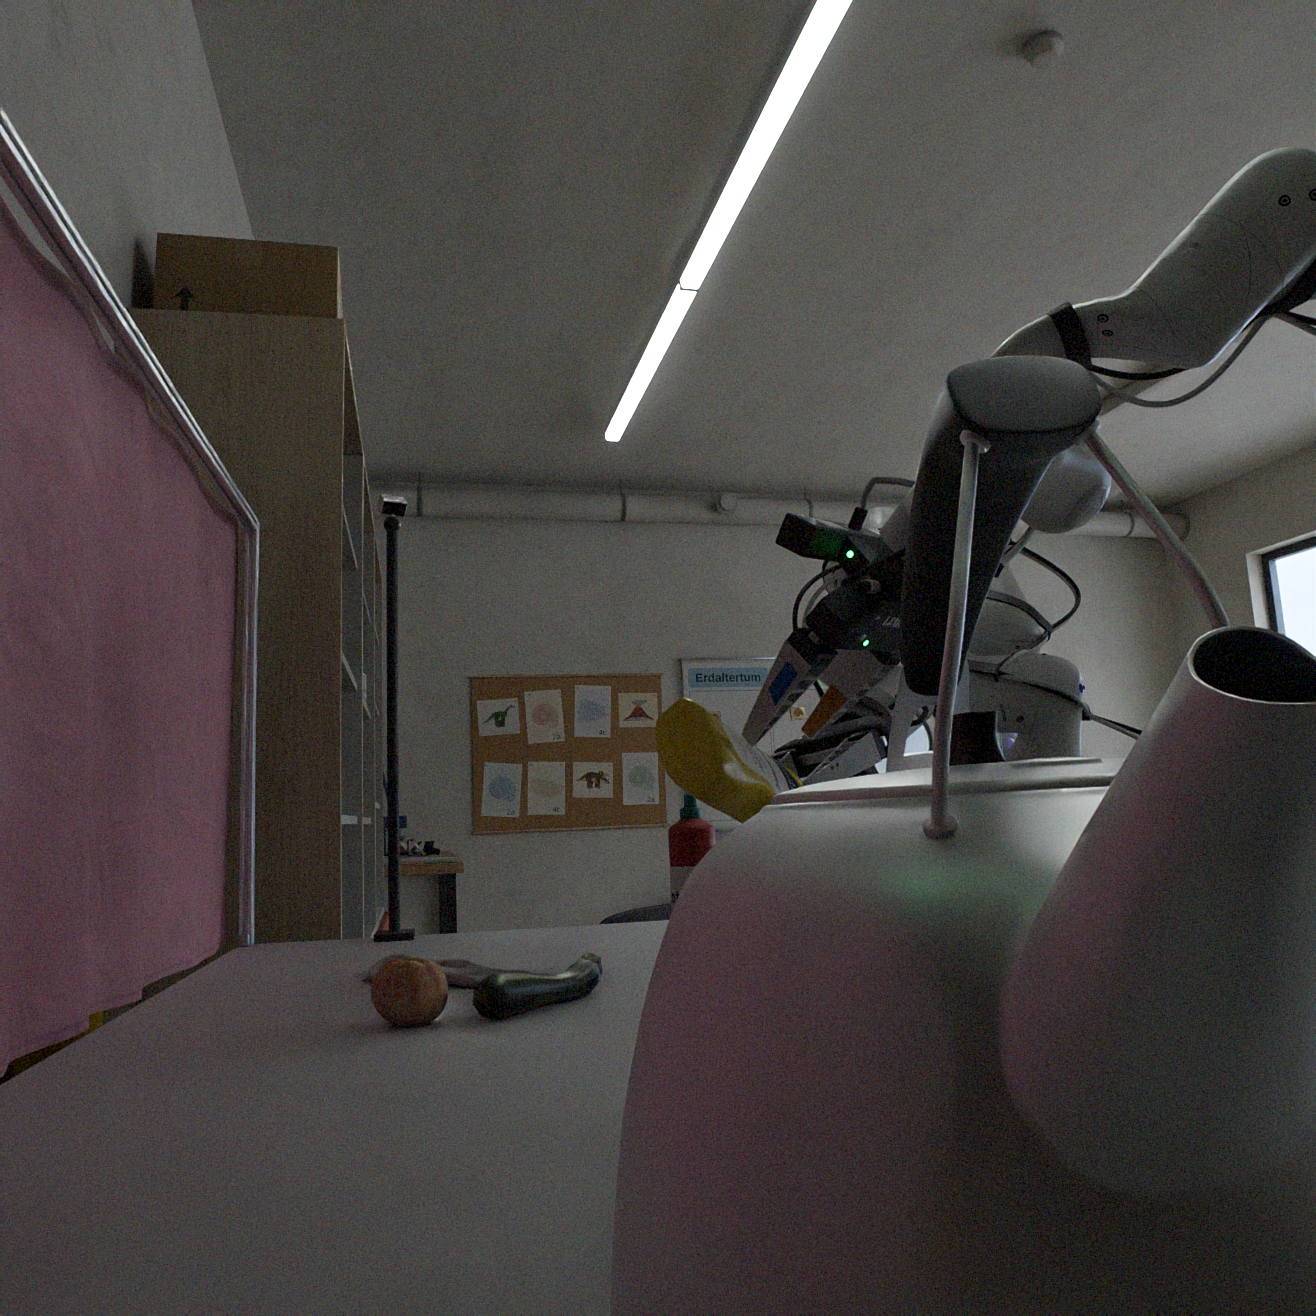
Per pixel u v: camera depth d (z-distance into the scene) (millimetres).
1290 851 139
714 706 5912
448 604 5667
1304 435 5492
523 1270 384
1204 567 6497
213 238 1896
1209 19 2439
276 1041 822
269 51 2443
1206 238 704
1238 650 148
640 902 5657
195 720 1345
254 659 1578
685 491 6102
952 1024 192
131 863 1037
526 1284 372
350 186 3012
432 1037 821
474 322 3904
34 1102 643
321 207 3108
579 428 5039
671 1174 227
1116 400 4810
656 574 5978
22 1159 527
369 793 3053
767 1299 196
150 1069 732
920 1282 179
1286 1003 154
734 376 4506
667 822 5764
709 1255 210
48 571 843
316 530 1781
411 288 3626
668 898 5697
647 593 5947
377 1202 460
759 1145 207
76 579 890
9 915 772
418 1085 670
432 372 4326
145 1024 906
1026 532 801
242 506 1493
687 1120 227
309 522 1780
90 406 940
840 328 4083
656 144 2889
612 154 2926
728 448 5409
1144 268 3668
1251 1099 161
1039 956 179
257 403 1791
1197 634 6566
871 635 760
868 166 3027
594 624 5844
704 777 785
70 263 828
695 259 3396
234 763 1690
